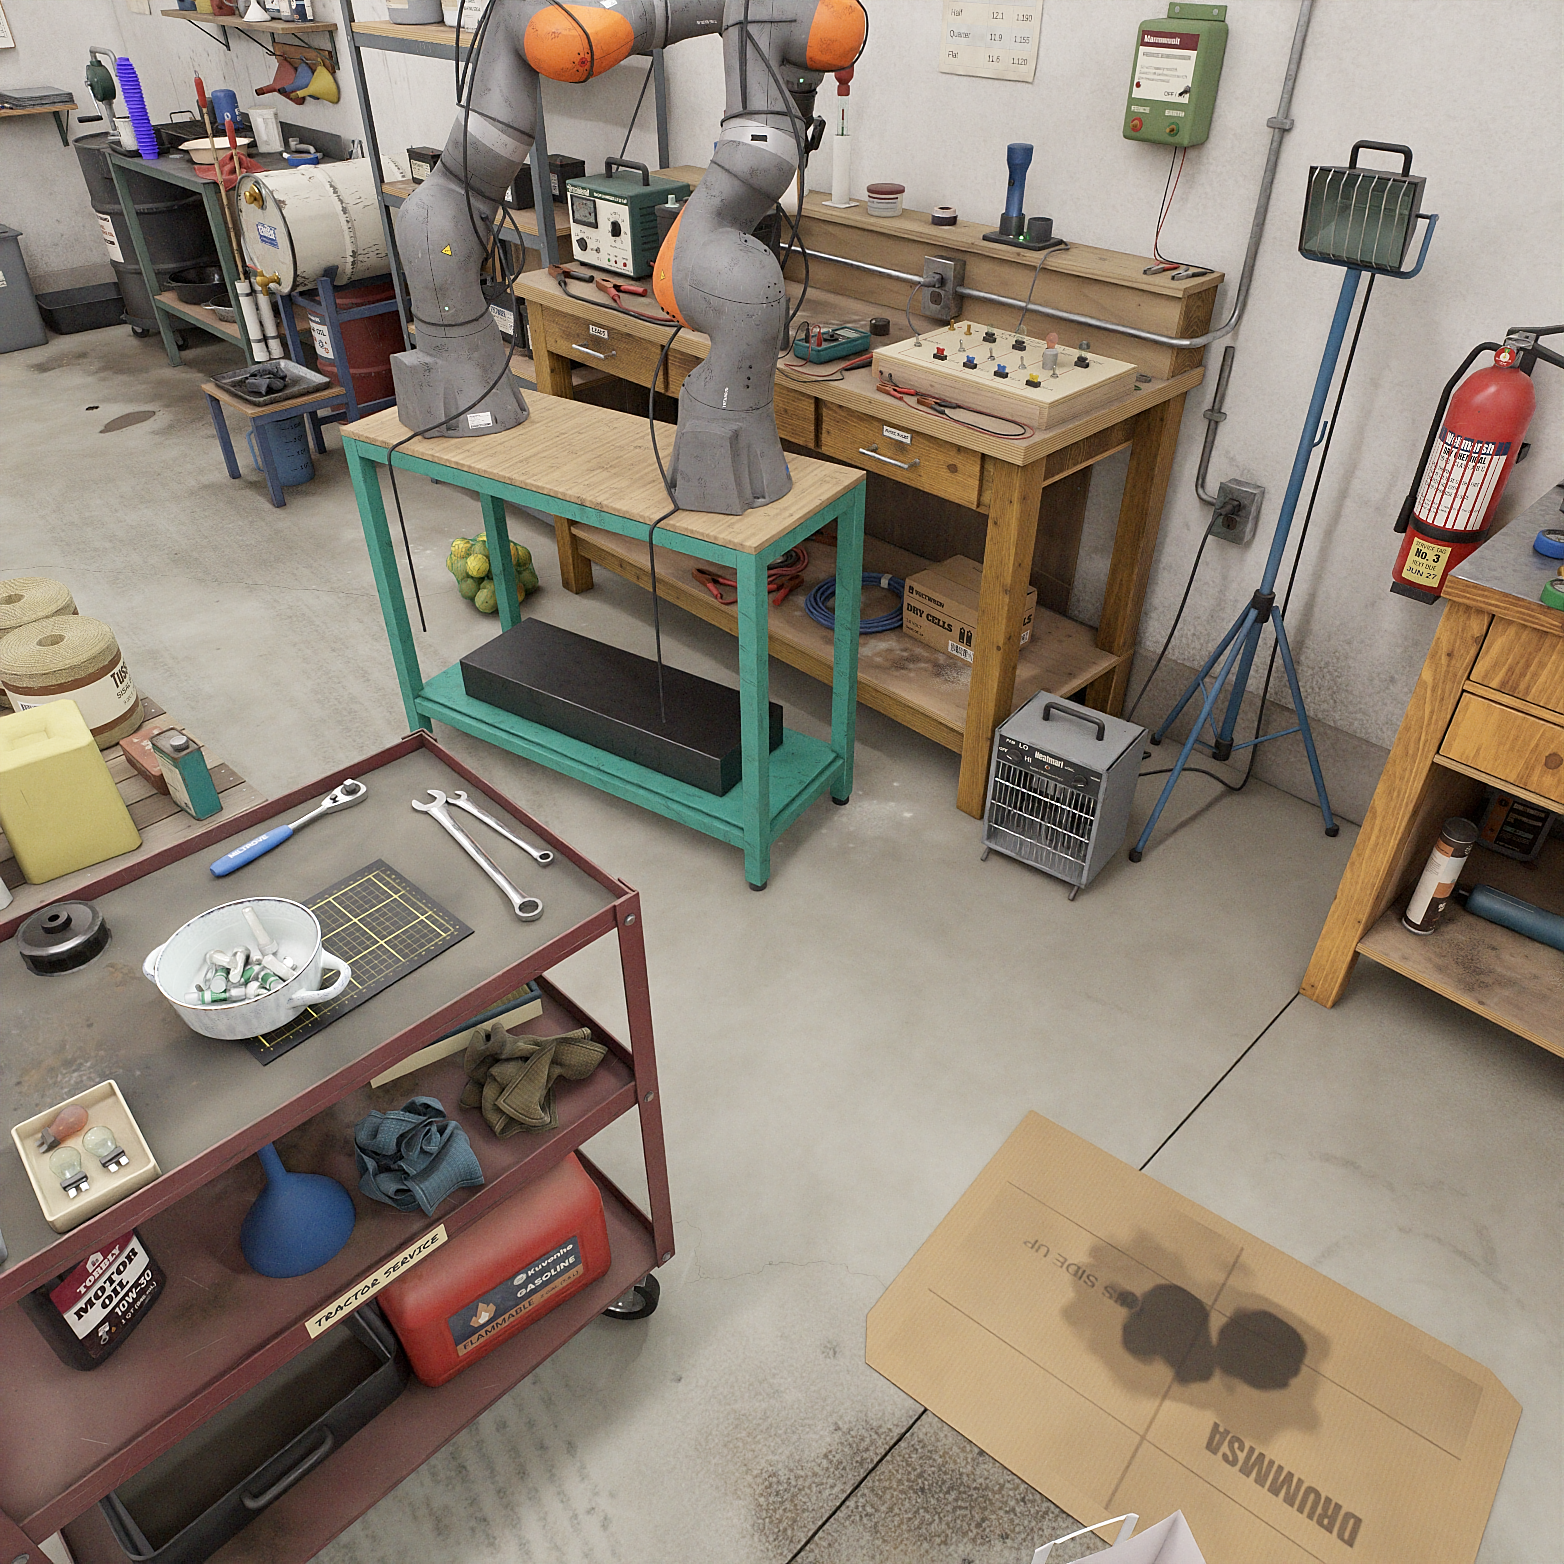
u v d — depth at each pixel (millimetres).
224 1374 1179
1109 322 2414
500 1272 1489
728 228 1975
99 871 2386
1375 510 2383
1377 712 2564
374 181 3656
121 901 1287
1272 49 2161
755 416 2087
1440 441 2127
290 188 3741
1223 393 2492
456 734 2983
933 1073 2129
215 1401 1150
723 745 2509
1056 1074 2126
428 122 4136
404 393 2405
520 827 1387
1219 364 2484
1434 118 2029
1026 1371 1697
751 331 1968
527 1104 1390
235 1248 1288
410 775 1469
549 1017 1551
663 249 2001
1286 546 2551
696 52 3135
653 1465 1600
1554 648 1689
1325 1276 1813
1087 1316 1762
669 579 3194
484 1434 1633
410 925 1252
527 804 2754
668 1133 2027
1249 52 2190
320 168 3828
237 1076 1097
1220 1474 1587
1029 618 2844
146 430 4657
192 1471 1445
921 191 2823
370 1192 1316
